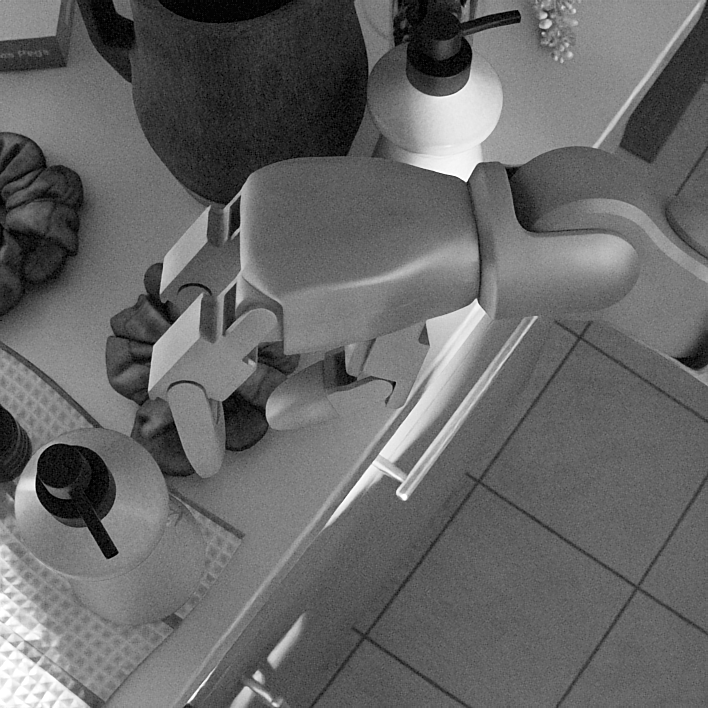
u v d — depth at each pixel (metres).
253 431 0.612
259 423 0.614
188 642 0.588
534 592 1.450
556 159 0.429
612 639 1.424
